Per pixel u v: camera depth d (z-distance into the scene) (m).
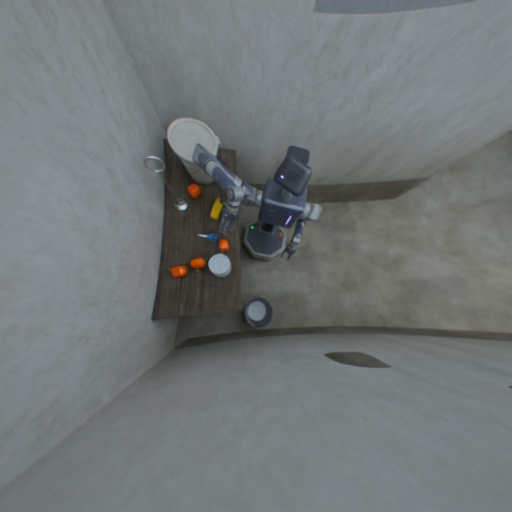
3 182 0.480
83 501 0.437
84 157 0.668
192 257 1.121
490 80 1.381
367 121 1.421
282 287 1.962
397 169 1.946
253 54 1.048
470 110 1.527
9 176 0.490
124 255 0.790
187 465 0.443
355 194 2.259
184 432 0.529
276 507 0.360
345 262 2.161
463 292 2.231
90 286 0.642
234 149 1.492
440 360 1.075
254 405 0.591
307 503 0.364
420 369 0.920
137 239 0.882
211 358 1.047
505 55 1.286
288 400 0.607
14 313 0.484
